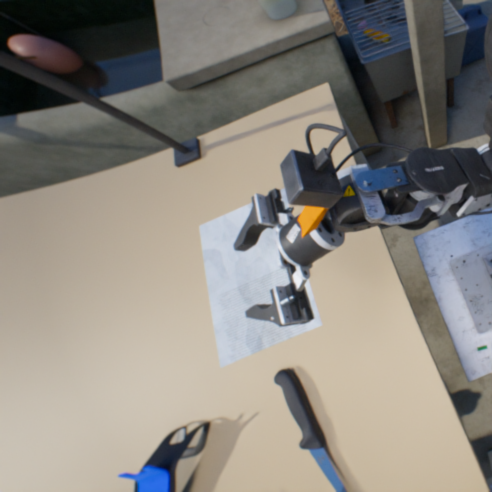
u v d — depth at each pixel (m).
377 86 1.207
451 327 0.810
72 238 0.565
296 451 0.433
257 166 0.618
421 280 1.314
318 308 0.515
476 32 1.538
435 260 0.876
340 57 0.936
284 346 0.491
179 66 0.745
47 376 0.480
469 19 1.527
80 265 0.545
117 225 0.574
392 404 0.459
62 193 0.602
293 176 0.221
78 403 0.465
